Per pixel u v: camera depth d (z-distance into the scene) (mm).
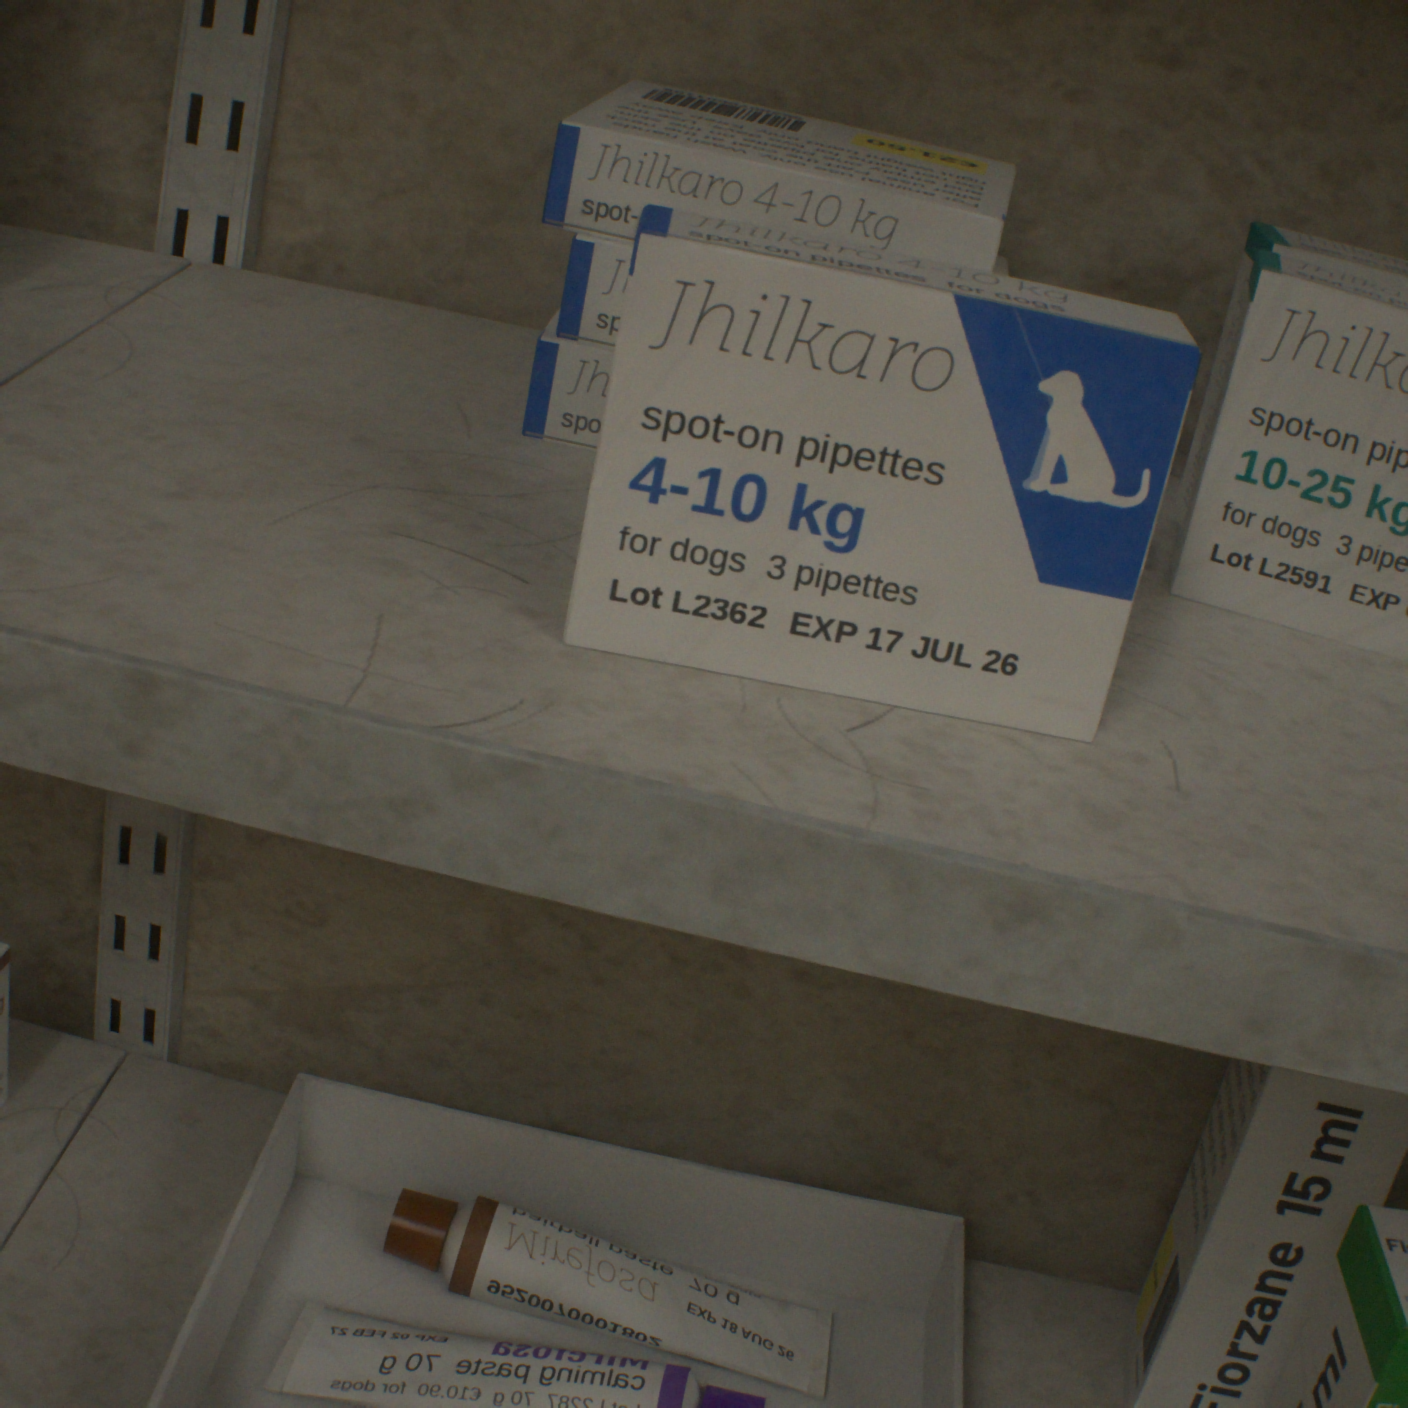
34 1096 643
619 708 365
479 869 349
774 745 363
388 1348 555
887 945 345
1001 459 365
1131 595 375
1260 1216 561
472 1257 584
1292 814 378
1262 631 460
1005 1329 634
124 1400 537
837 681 384
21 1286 566
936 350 357
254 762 347
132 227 576
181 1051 689
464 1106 681
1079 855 348
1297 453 449
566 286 464
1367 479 447
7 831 663
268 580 384
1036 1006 346
